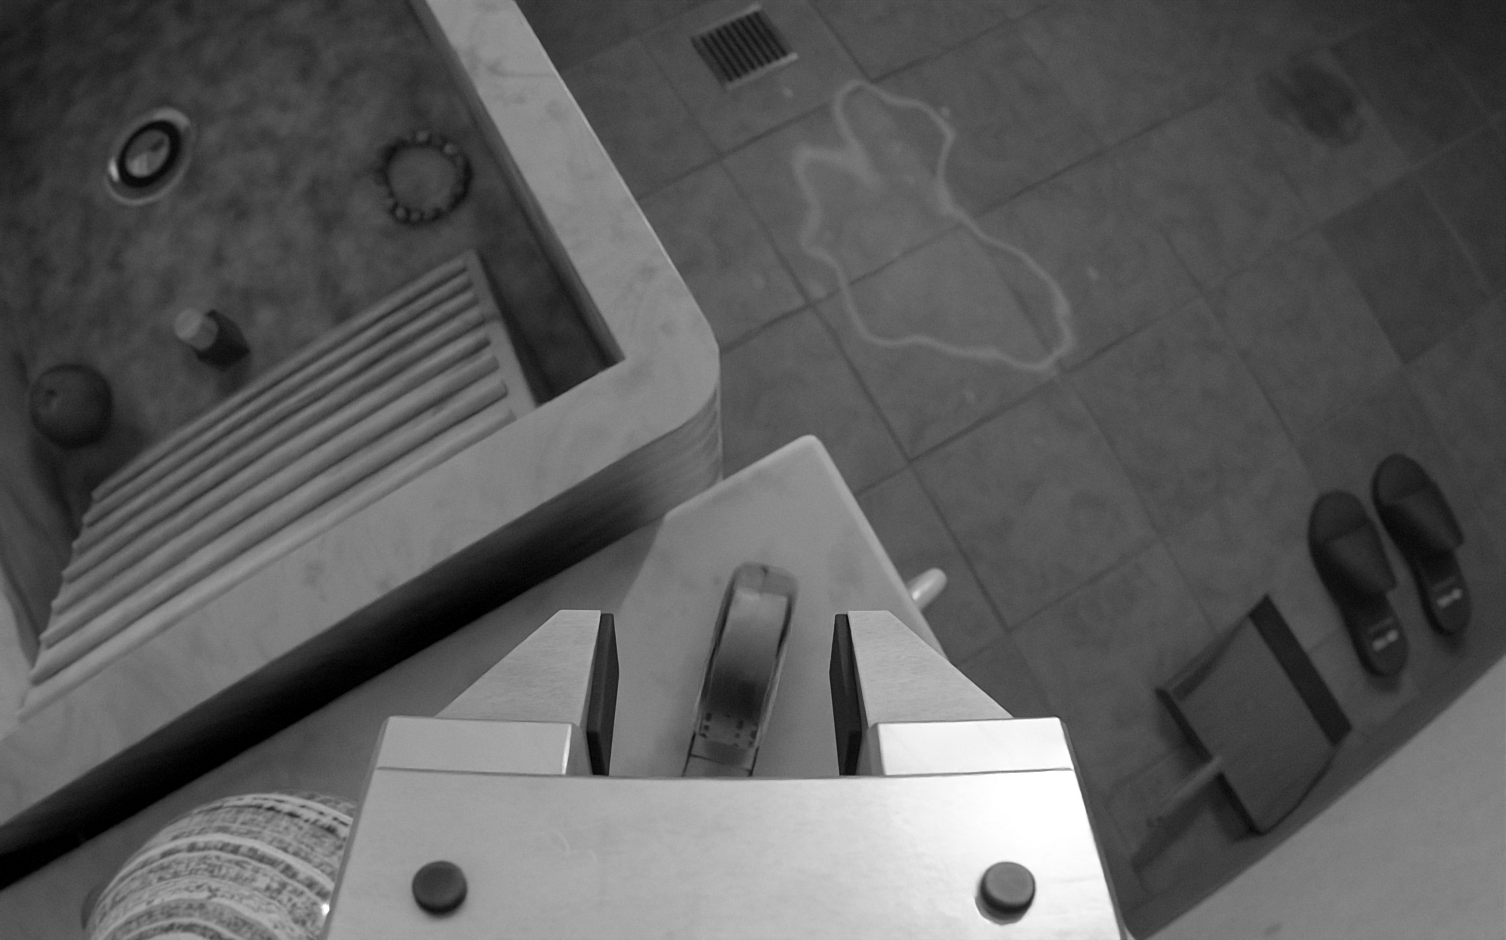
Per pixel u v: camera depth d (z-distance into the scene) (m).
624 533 0.540
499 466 0.371
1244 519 1.243
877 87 1.346
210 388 0.628
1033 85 1.344
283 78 0.665
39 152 0.664
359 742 0.385
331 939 0.092
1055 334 1.285
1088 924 0.095
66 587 0.512
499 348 0.499
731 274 1.304
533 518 0.380
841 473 1.261
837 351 1.287
